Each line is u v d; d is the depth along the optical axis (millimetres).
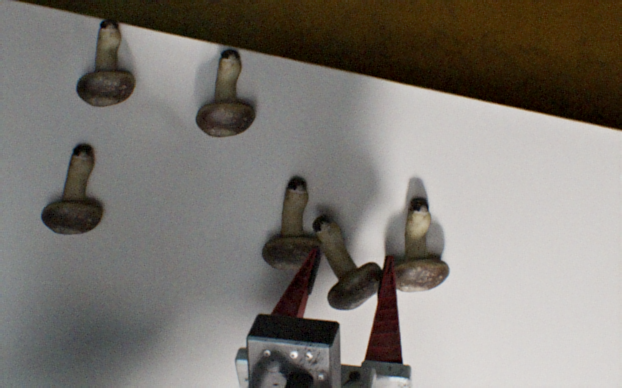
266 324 551
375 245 748
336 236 699
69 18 787
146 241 756
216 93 755
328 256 699
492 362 731
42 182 766
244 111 740
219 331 742
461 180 754
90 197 763
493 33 1589
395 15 1600
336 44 1596
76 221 733
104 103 760
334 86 770
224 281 748
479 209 750
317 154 761
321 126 765
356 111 766
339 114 766
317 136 764
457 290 740
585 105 1564
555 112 1564
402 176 756
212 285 748
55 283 753
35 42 785
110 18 1618
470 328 735
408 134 761
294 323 551
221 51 778
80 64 781
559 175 752
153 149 767
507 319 735
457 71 1581
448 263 744
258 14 1610
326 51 1595
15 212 763
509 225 747
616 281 737
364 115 765
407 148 759
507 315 736
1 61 784
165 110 772
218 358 739
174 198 760
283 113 768
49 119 774
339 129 764
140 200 761
